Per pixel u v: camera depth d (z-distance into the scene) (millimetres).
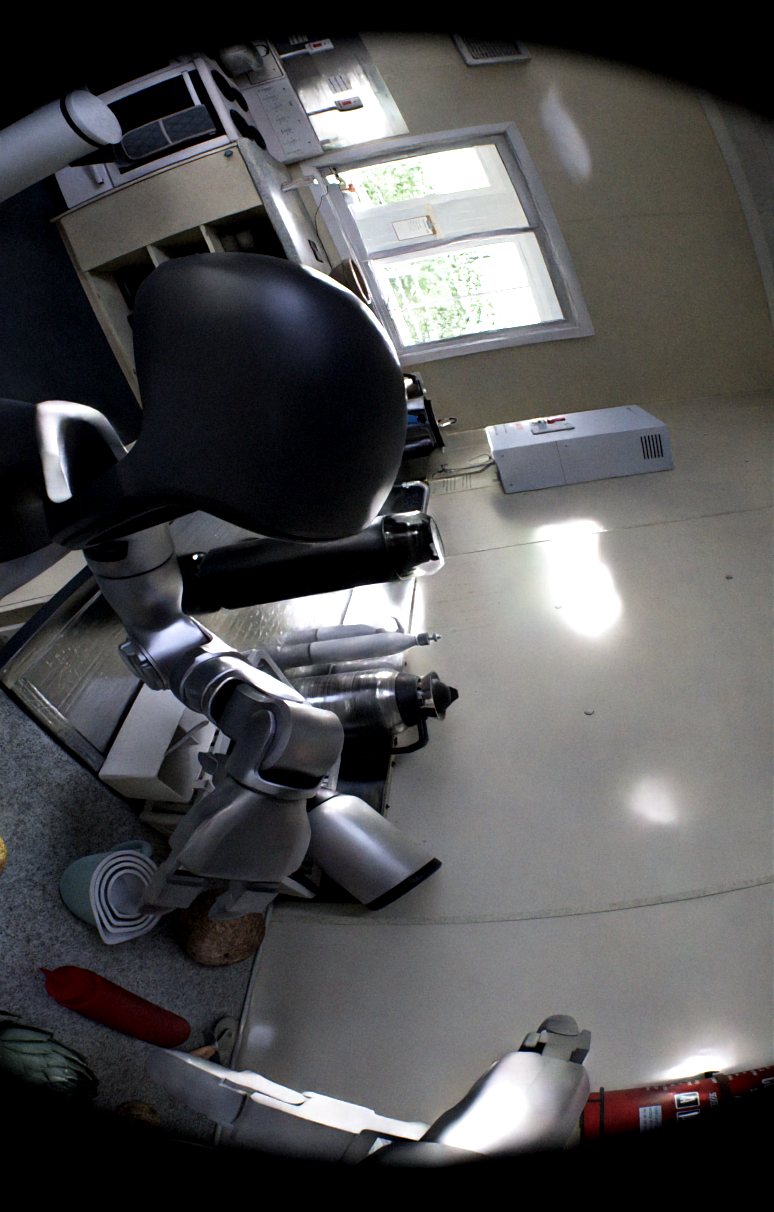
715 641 1051
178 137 1410
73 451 219
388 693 944
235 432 156
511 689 1096
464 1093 417
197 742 619
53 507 189
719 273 2157
